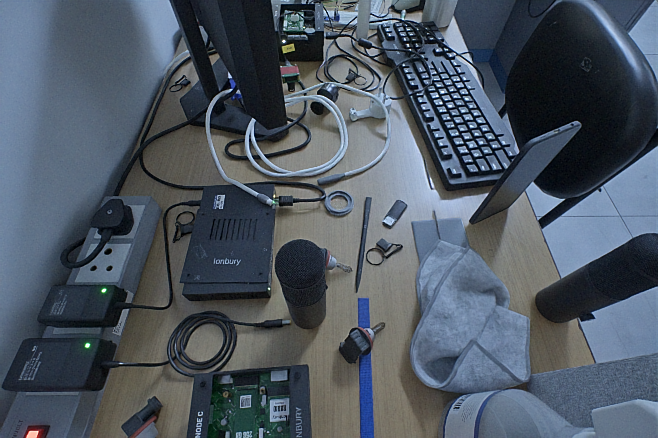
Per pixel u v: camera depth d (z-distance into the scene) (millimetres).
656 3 2331
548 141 331
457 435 274
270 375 314
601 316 1134
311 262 250
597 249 1274
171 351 365
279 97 379
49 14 385
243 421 290
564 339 374
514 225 456
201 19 437
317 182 494
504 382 334
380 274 415
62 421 299
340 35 625
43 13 377
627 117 489
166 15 668
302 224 454
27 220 356
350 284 408
